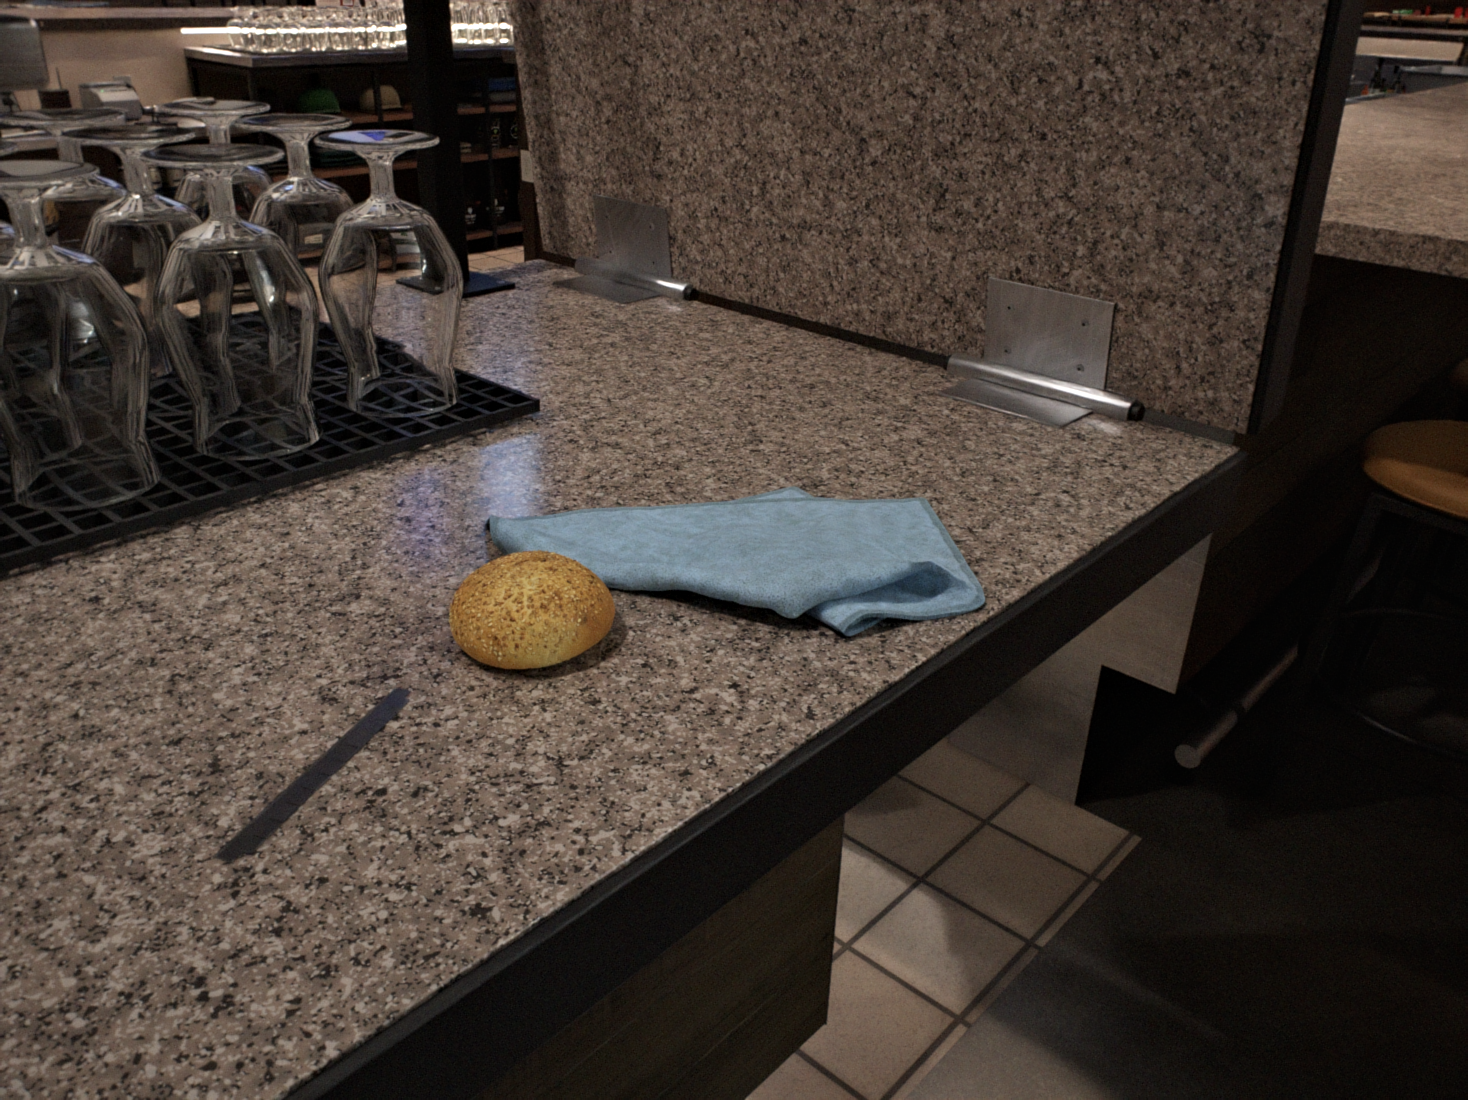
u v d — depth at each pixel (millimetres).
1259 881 1976
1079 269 826
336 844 417
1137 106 751
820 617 562
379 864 409
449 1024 360
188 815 429
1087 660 2025
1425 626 2775
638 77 1031
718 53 960
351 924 383
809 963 1231
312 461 704
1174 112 737
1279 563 2177
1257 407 782
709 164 1018
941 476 735
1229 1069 1634
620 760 466
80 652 524
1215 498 767
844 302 982
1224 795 2180
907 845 2029
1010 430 812
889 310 954
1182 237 767
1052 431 812
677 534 639
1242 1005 1736
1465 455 1928
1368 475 1946
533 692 507
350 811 433
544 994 392
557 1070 945
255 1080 329
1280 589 2247
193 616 555
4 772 448
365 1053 340
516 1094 914
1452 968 1814
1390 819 2132
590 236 1165
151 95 5049
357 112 5352
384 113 5348
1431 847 2066
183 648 530
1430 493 1835
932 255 903
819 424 811
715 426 802
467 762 461
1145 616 1923
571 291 1112
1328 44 665
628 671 524
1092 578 647
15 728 473
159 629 544
